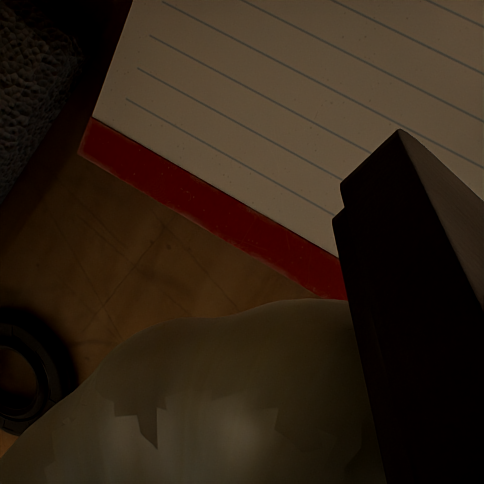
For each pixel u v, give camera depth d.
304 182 0.202
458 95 0.183
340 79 0.193
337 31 0.190
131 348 0.057
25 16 0.212
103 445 0.052
